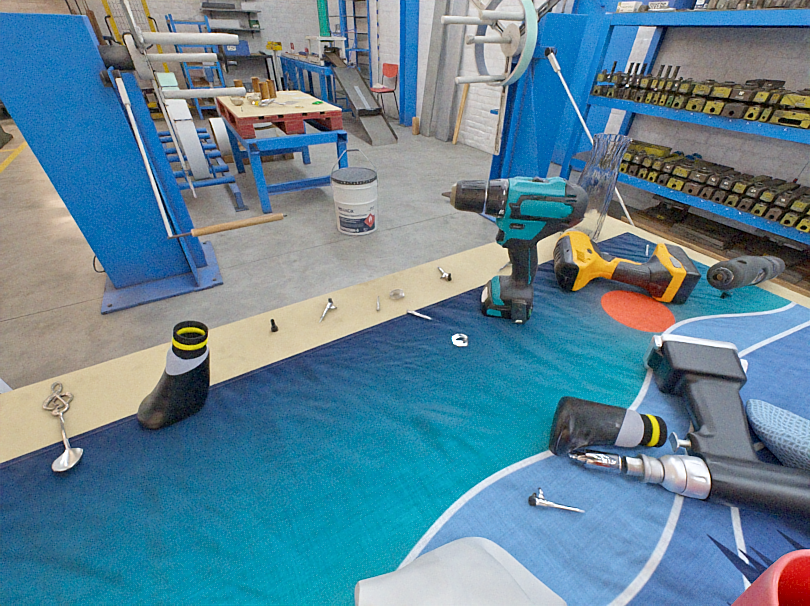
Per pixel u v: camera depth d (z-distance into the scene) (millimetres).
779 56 2168
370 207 2564
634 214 2743
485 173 3868
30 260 2280
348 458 364
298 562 293
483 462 364
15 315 1852
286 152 3828
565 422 339
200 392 390
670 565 296
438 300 583
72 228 2645
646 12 2116
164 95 1730
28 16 1351
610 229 810
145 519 316
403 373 456
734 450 338
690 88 2036
